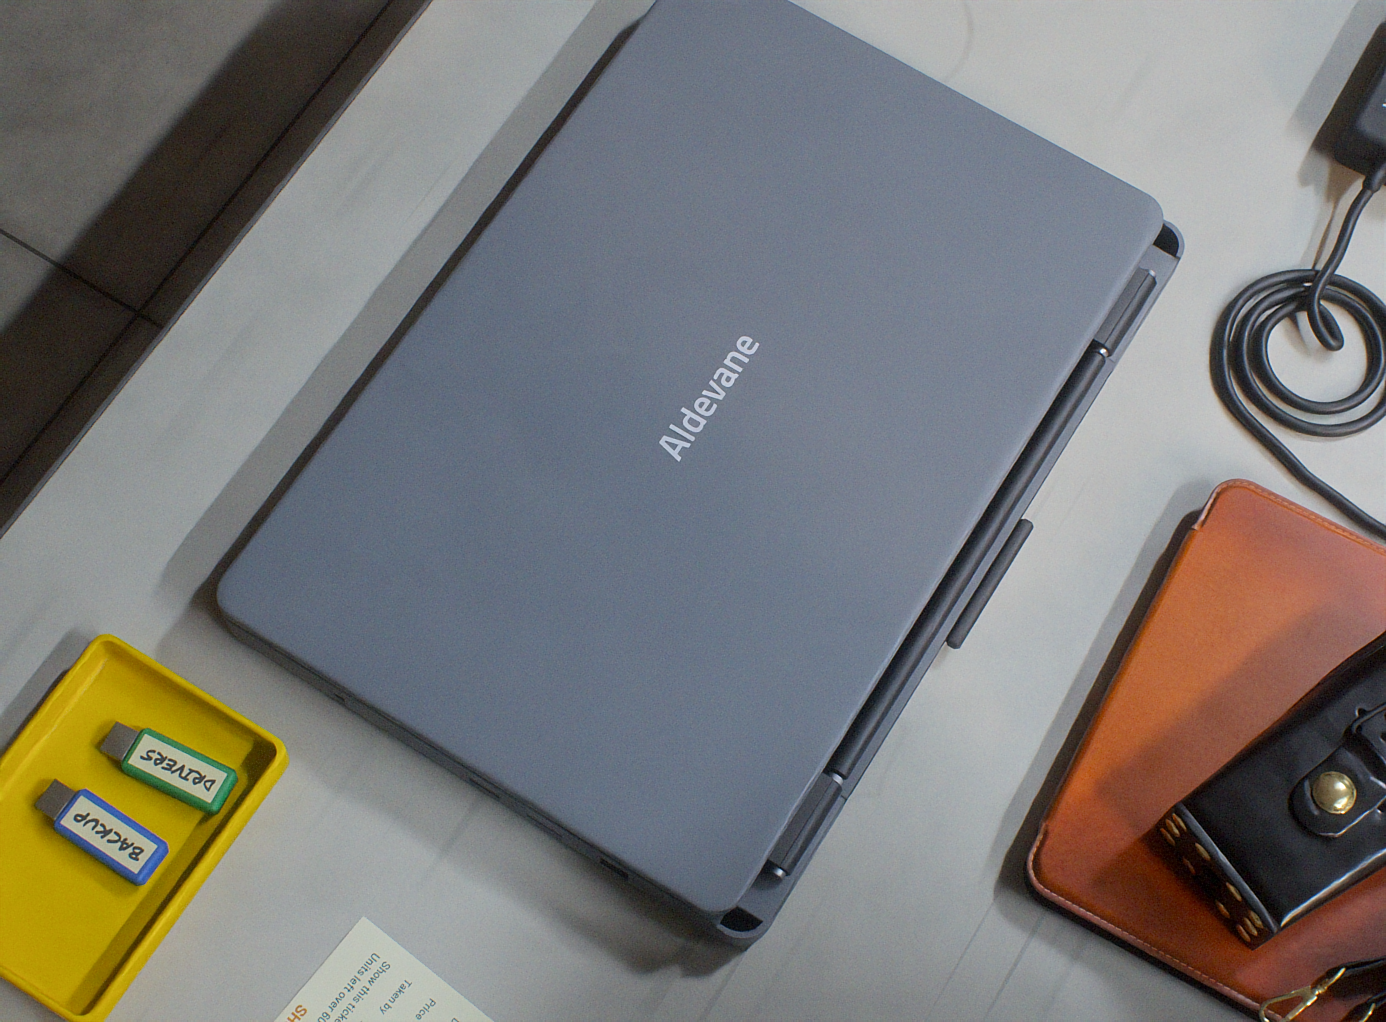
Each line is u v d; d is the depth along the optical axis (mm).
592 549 877
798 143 946
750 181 939
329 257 955
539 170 938
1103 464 931
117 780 868
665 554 878
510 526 880
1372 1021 836
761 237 929
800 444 896
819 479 891
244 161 1825
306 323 943
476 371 903
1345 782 827
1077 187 943
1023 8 1010
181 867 856
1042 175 944
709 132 947
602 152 942
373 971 847
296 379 934
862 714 865
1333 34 1010
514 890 860
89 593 898
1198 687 880
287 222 960
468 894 859
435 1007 843
